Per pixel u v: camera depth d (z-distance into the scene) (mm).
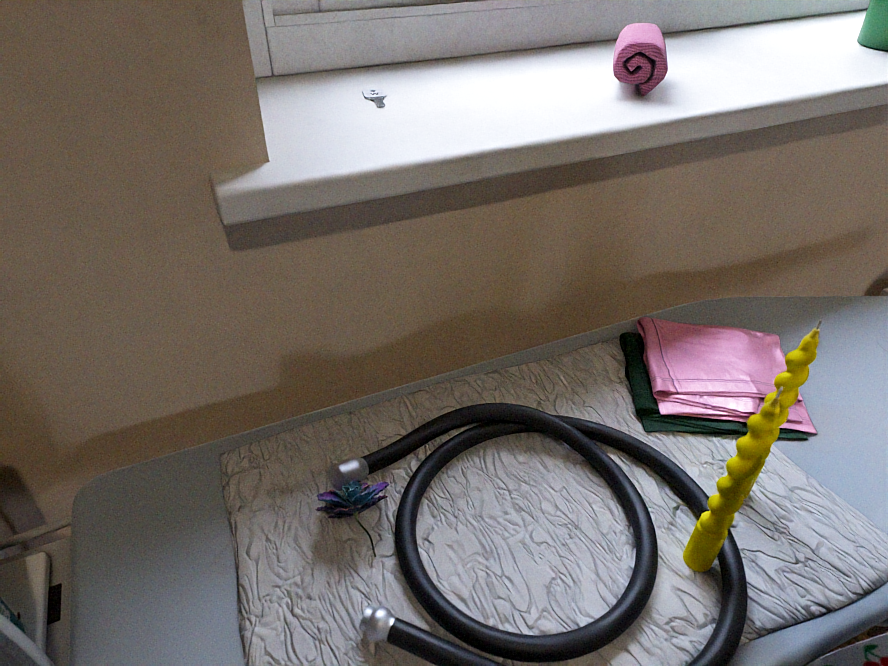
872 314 775
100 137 456
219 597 474
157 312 554
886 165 890
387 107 624
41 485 611
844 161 844
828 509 547
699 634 459
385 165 518
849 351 718
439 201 610
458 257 661
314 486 554
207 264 547
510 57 771
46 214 471
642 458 574
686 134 633
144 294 539
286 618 461
